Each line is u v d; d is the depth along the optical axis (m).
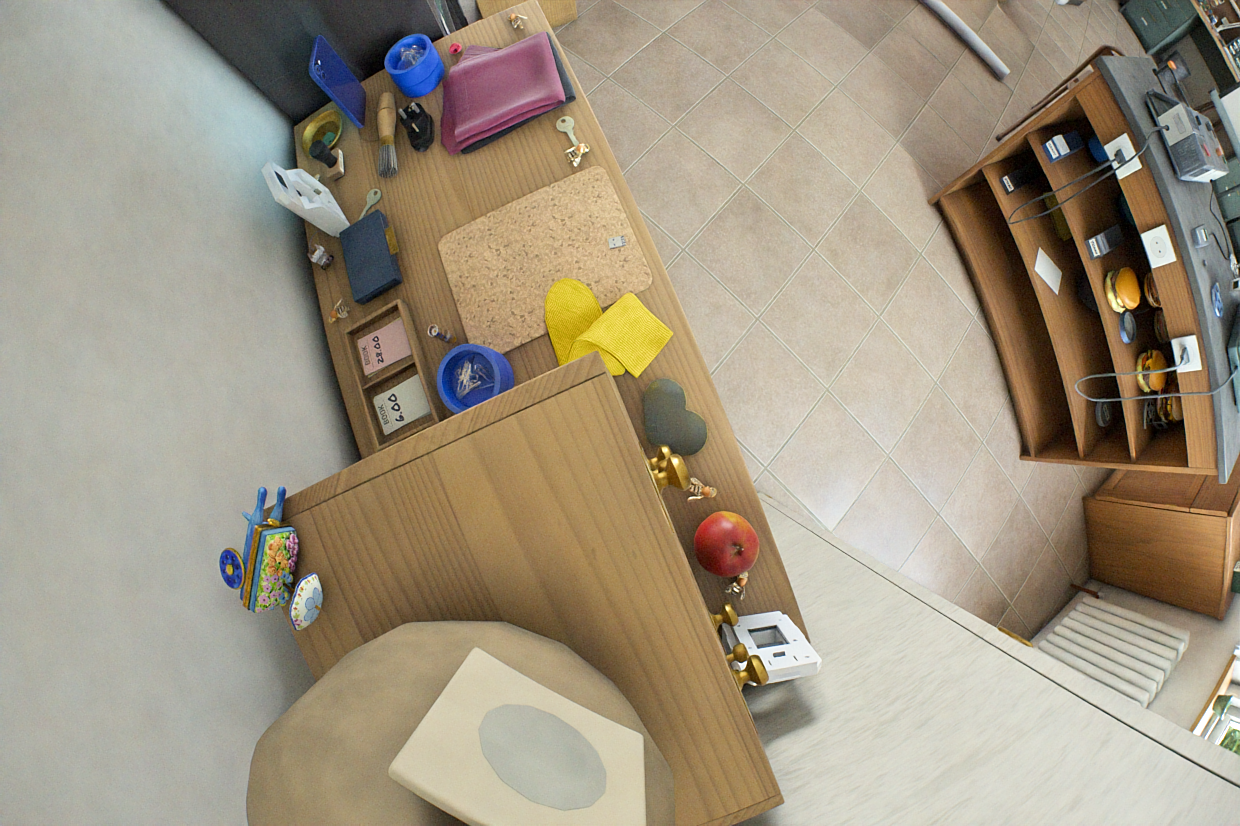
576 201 0.532
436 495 0.270
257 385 0.388
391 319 0.522
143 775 0.099
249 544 0.234
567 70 0.549
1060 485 1.338
